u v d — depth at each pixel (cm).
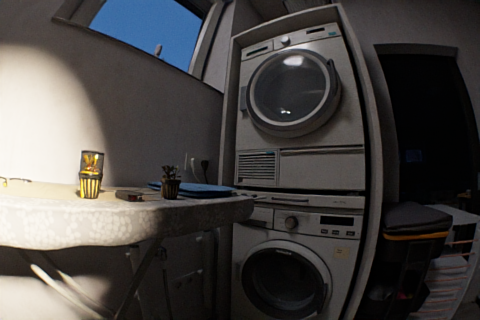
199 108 84.2
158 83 63.6
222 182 83.4
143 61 56.1
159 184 48.6
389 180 79.0
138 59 54.1
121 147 52.0
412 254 35.7
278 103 117.6
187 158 77.1
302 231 63.6
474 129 43.8
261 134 79.1
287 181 69.7
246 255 73.3
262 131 78.9
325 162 61.6
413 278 44.1
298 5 71.4
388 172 79.9
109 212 19.1
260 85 85.0
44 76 24.0
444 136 308.8
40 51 19.4
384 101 82.8
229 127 88.6
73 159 36.9
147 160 61.1
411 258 35.6
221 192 51.1
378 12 77.4
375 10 78.7
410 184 384.3
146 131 60.6
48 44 21.2
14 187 11.2
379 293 43.7
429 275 37.8
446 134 302.9
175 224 28.5
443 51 50.7
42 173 27.2
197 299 75.4
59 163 32.6
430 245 30.8
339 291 50.3
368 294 46.5
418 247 34.8
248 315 71.3
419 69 156.8
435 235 30.8
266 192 73.4
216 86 105.0
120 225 20.1
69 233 13.4
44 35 18.2
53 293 20.2
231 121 90.0
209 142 90.3
